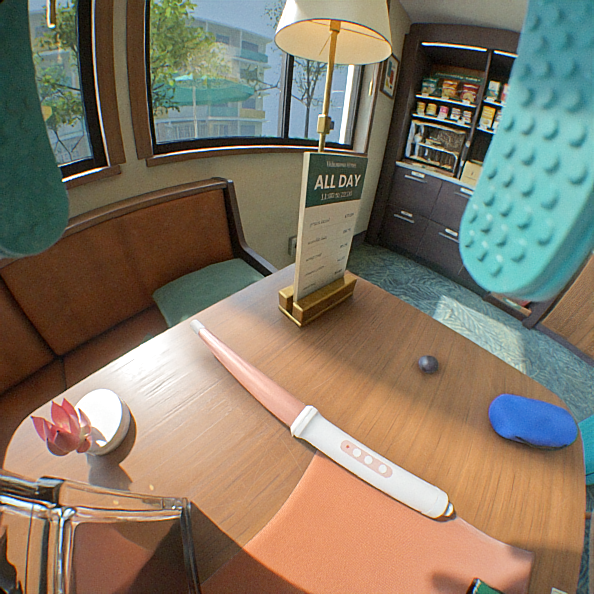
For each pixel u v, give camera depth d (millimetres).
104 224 456
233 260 777
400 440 186
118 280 534
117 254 508
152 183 608
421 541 107
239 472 155
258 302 333
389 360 267
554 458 138
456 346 290
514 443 167
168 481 135
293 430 168
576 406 786
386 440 187
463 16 665
